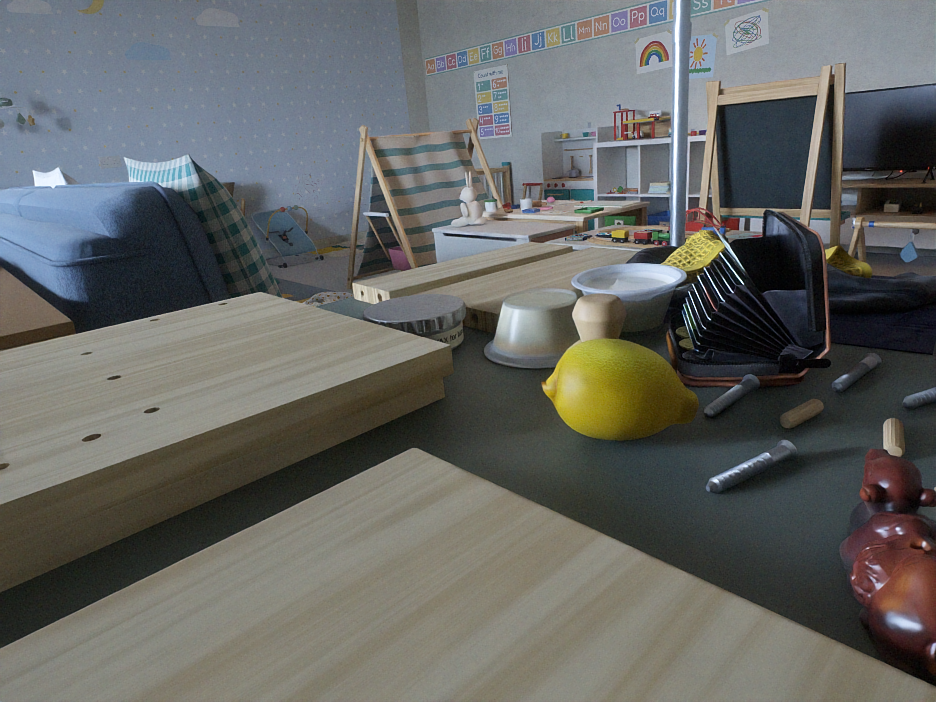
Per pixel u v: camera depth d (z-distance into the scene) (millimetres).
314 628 182
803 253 330
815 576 210
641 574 192
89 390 345
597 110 5026
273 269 5132
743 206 2824
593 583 190
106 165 4718
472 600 187
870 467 202
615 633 170
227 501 289
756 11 3955
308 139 5752
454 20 5923
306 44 5574
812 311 336
